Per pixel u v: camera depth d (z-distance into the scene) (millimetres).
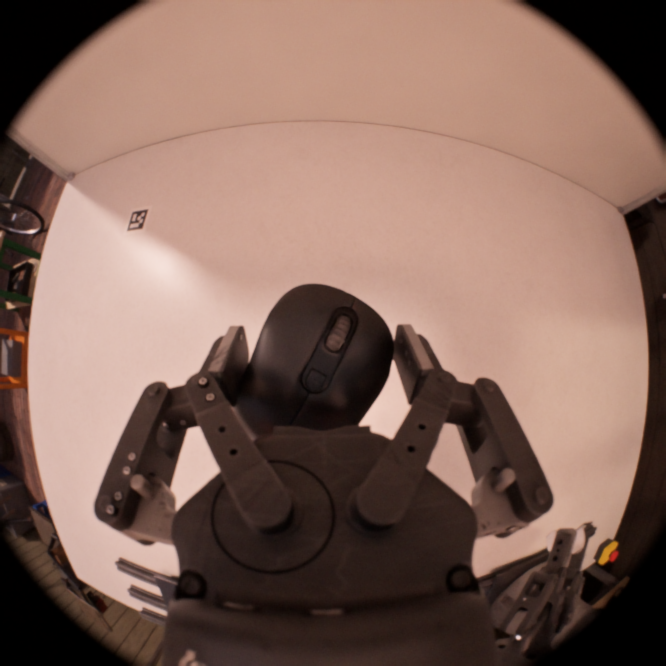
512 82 271
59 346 403
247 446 66
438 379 95
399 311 431
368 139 465
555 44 139
